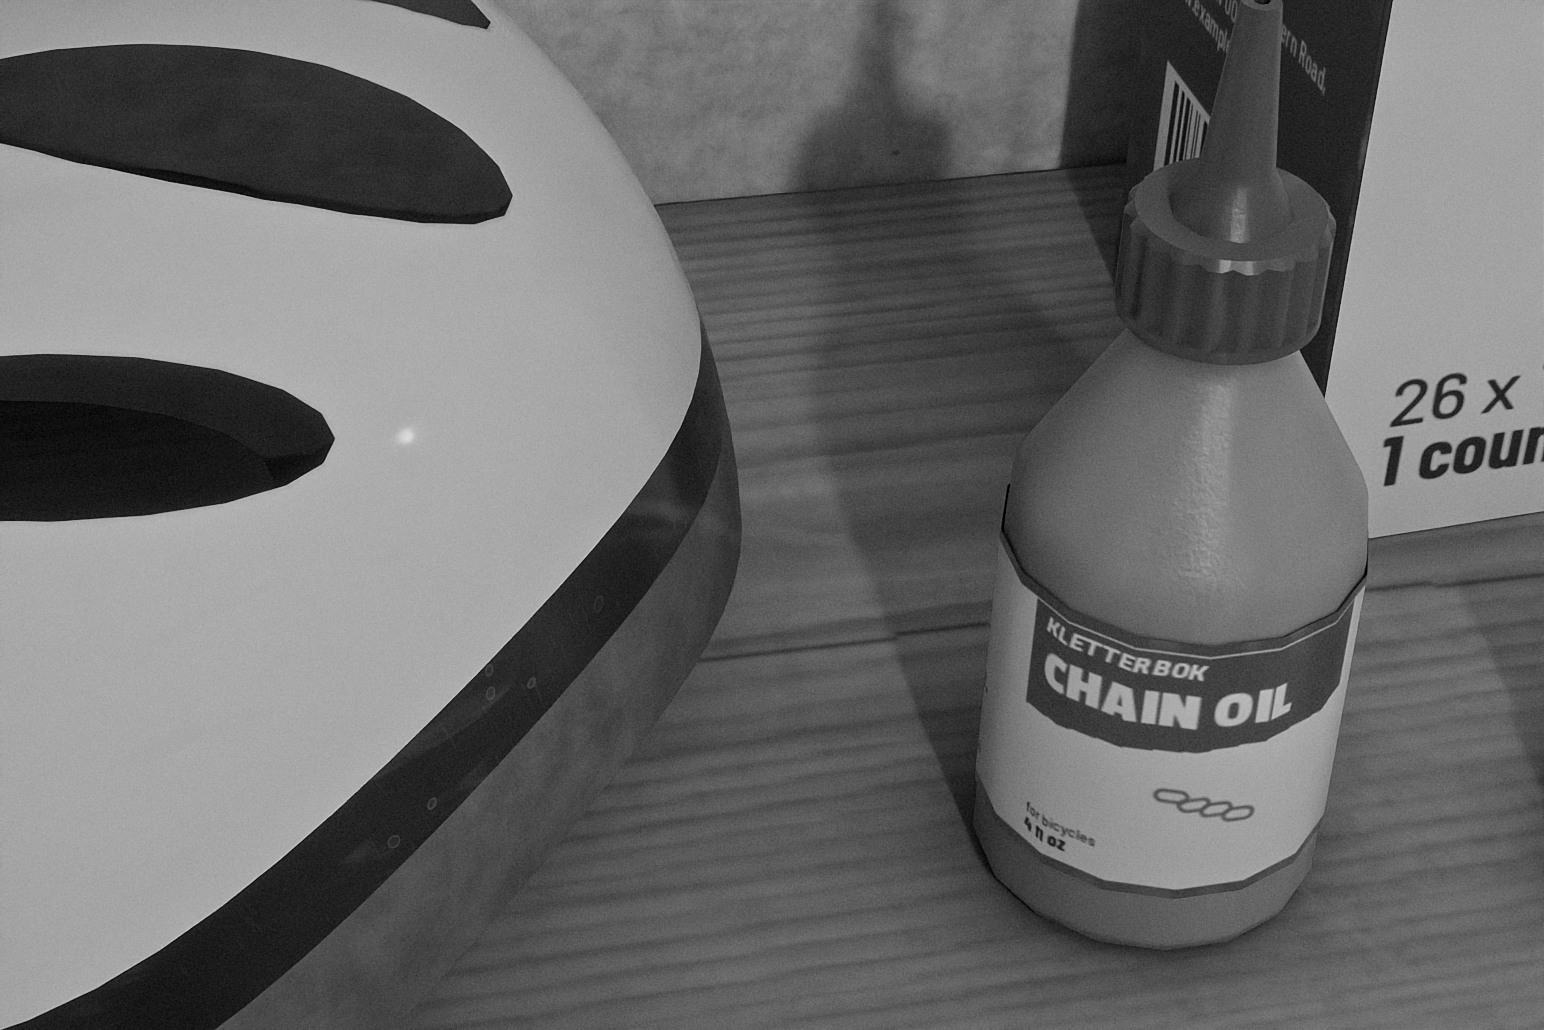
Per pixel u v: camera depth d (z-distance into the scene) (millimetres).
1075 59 632
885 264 615
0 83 423
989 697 485
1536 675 537
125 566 406
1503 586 553
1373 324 535
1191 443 448
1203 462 448
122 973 419
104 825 411
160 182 414
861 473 569
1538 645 543
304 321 419
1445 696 532
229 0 438
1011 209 630
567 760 459
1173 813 470
